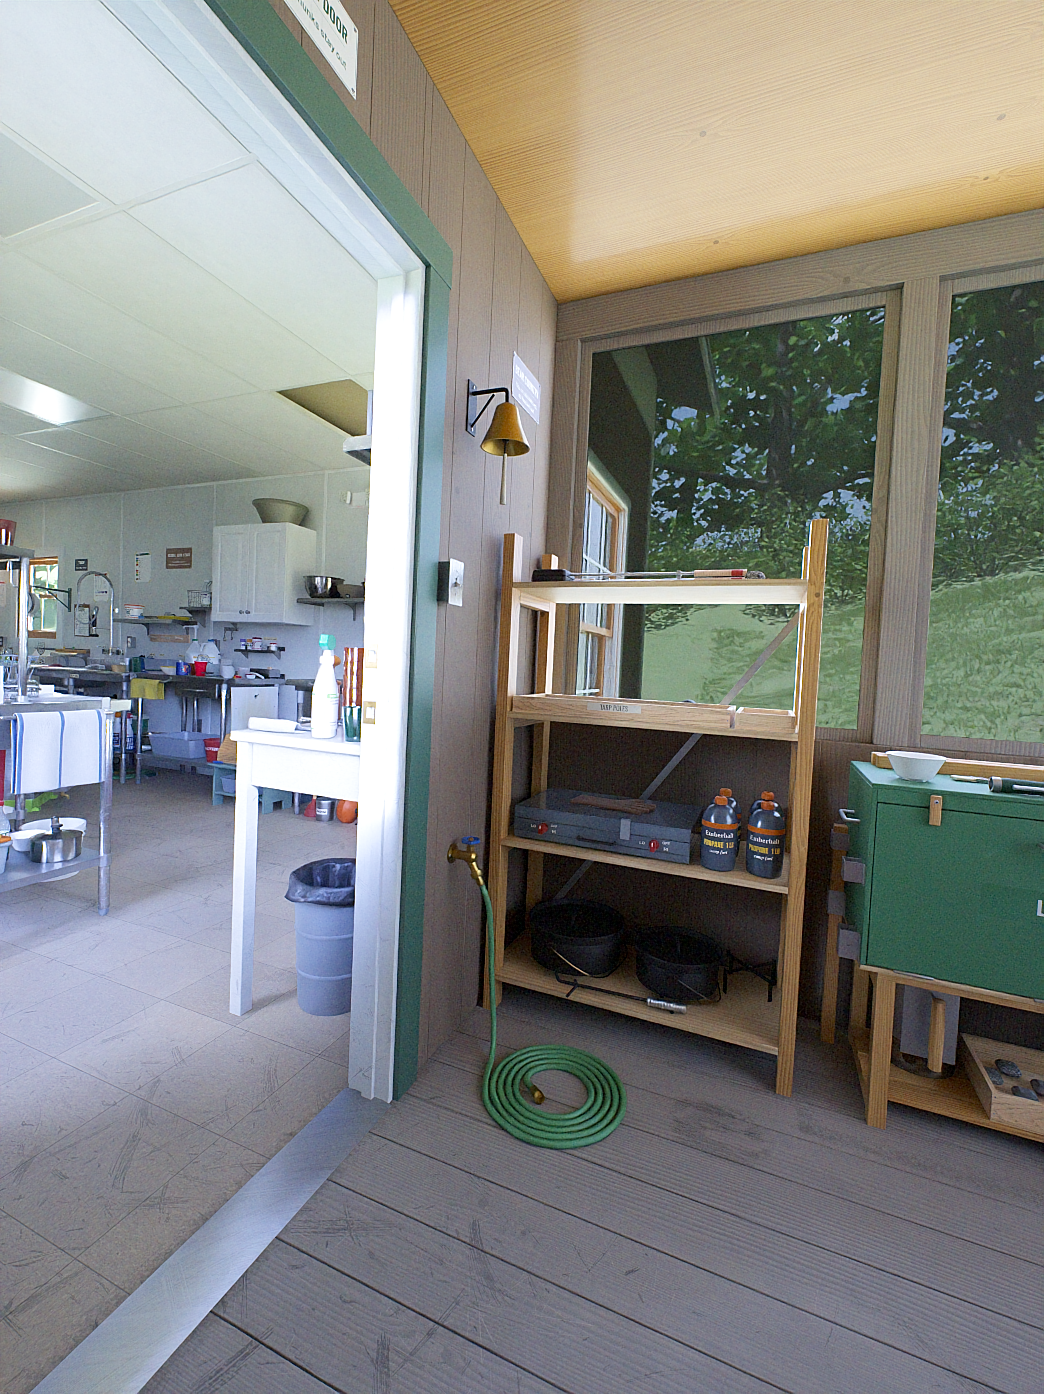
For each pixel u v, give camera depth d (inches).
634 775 83.18
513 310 73.29
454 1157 51.58
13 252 89.72
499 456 71.98
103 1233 43.45
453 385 61.11
